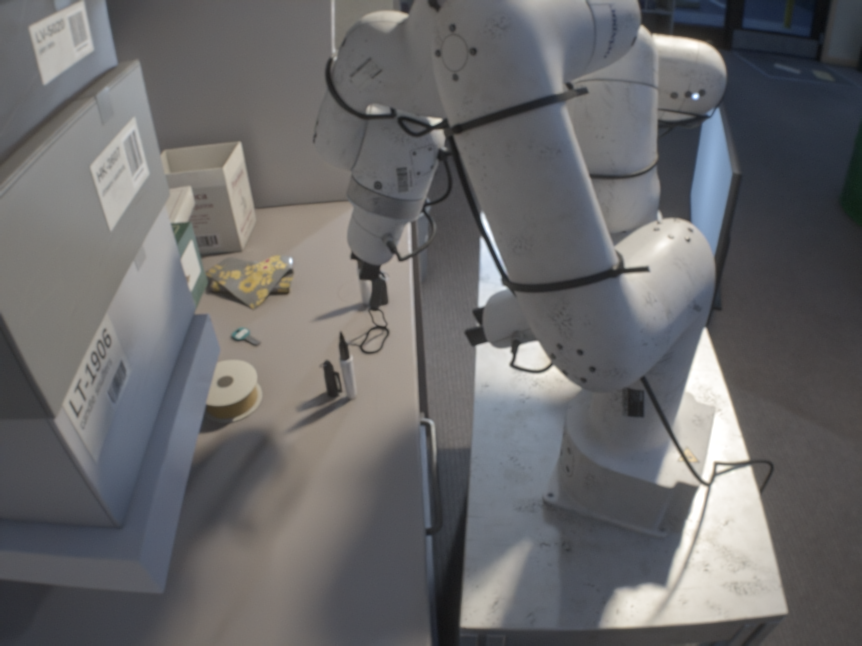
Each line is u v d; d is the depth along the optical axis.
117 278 0.363
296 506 0.646
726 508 0.576
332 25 0.948
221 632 0.531
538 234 0.358
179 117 1.025
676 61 0.575
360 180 0.600
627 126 0.520
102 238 0.343
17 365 0.256
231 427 0.735
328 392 0.766
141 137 0.401
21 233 0.255
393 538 0.614
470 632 0.508
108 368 0.363
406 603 0.557
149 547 0.358
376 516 0.635
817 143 3.071
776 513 1.342
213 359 0.530
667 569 0.531
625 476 0.531
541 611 0.510
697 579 0.519
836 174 2.763
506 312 0.608
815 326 1.862
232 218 0.997
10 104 0.260
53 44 0.295
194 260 0.737
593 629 0.494
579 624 0.498
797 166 2.815
